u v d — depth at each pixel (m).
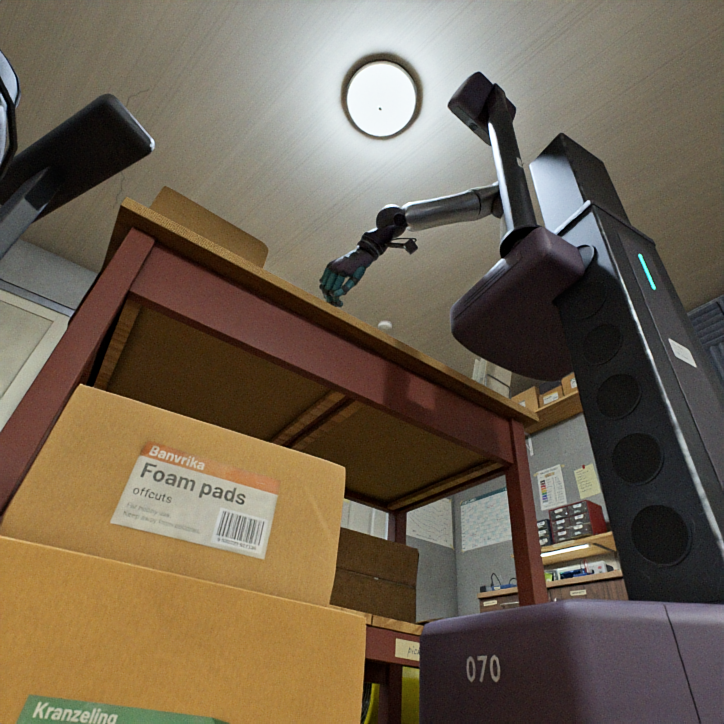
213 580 0.381
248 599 0.373
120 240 0.874
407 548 1.189
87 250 3.056
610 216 0.813
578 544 2.742
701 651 0.341
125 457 0.397
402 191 2.517
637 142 2.205
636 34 1.875
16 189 0.570
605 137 2.199
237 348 0.930
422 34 1.935
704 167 2.273
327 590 0.421
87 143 0.513
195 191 2.629
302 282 3.117
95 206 2.770
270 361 0.913
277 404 1.088
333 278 1.039
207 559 0.387
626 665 0.348
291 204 2.643
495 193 1.181
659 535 0.503
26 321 2.829
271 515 0.431
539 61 1.976
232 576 0.389
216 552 0.393
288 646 0.374
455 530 3.972
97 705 0.292
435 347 3.531
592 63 1.966
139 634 0.321
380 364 1.061
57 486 0.362
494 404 1.202
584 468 3.186
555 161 0.978
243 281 0.932
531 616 0.409
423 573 3.577
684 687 0.332
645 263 0.768
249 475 0.441
